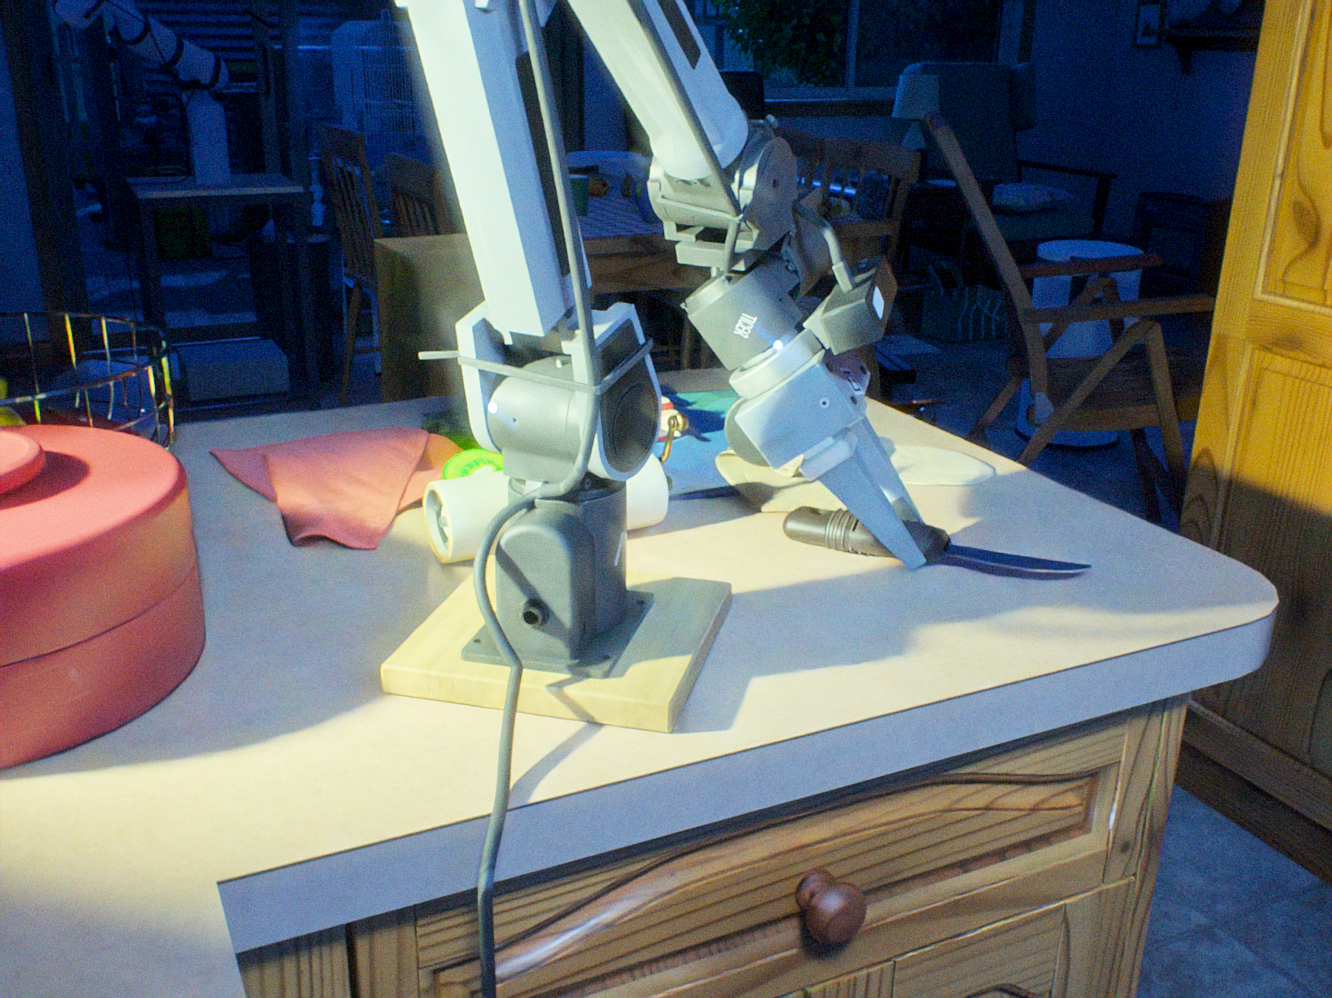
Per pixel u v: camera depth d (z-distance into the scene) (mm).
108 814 572
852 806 729
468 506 816
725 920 699
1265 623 787
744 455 831
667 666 673
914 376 3892
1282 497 1881
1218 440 1970
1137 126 6358
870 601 794
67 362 4765
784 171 765
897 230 3258
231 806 579
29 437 685
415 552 857
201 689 679
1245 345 1904
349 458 971
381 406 1177
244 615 763
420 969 623
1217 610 789
